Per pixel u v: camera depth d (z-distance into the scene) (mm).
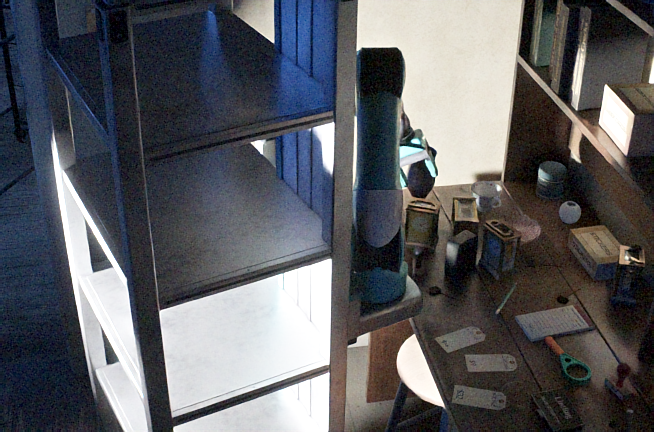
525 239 2372
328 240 1590
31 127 2533
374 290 1842
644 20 1739
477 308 2125
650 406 1842
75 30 2432
